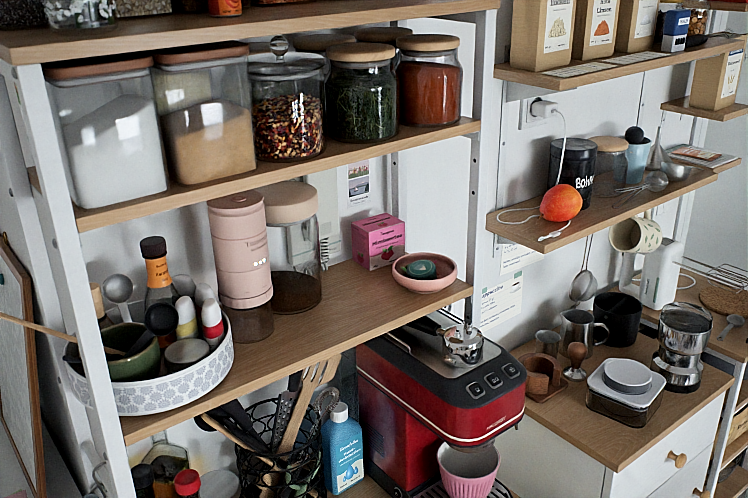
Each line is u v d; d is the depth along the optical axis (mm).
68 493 1393
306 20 740
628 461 1276
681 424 1383
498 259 1475
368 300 1040
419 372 1000
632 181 1530
